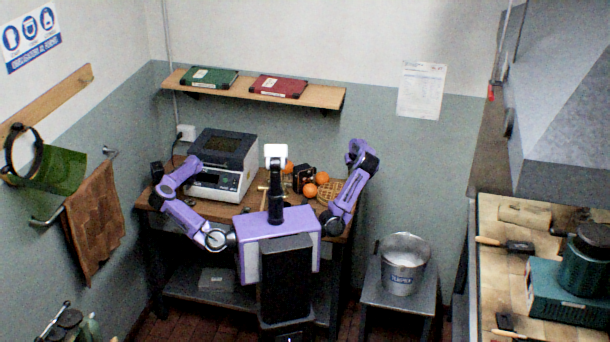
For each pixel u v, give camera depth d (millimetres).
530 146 1492
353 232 3343
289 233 2255
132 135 2970
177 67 3038
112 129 2768
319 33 2746
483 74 2658
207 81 2831
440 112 2811
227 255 3561
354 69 2800
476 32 2565
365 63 2770
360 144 2634
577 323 2189
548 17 2036
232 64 2949
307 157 3142
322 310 3194
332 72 2837
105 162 2602
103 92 2643
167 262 3659
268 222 2302
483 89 2697
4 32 1973
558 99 1563
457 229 3155
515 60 1972
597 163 1443
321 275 3425
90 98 2547
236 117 3115
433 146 2919
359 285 3555
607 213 2617
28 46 2101
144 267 3339
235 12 2793
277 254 2140
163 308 3377
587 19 1793
